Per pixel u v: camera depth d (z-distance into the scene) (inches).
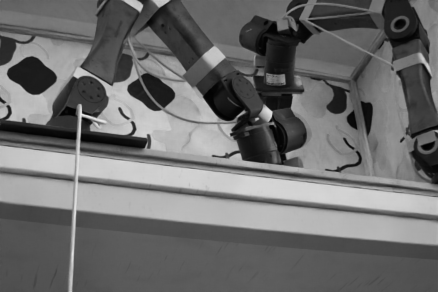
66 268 45.47
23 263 44.87
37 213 36.53
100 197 37.07
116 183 37.58
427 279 48.20
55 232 41.69
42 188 36.56
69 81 43.07
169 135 84.71
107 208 36.82
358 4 57.79
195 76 51.35
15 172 36.63
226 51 125.69
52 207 36.14
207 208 38.21
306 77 94.99
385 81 88.03
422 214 40.92
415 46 52.94
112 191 37.42
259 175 40.25
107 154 38.92
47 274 46.15
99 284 47.43
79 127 35.76
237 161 40.41
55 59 86.86
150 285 47.65
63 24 120.10
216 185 38.64
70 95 42.16
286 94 62.64
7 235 41.93
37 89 83.87
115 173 37.58
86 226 37.65
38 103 82.84
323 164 87.75
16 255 43.98
